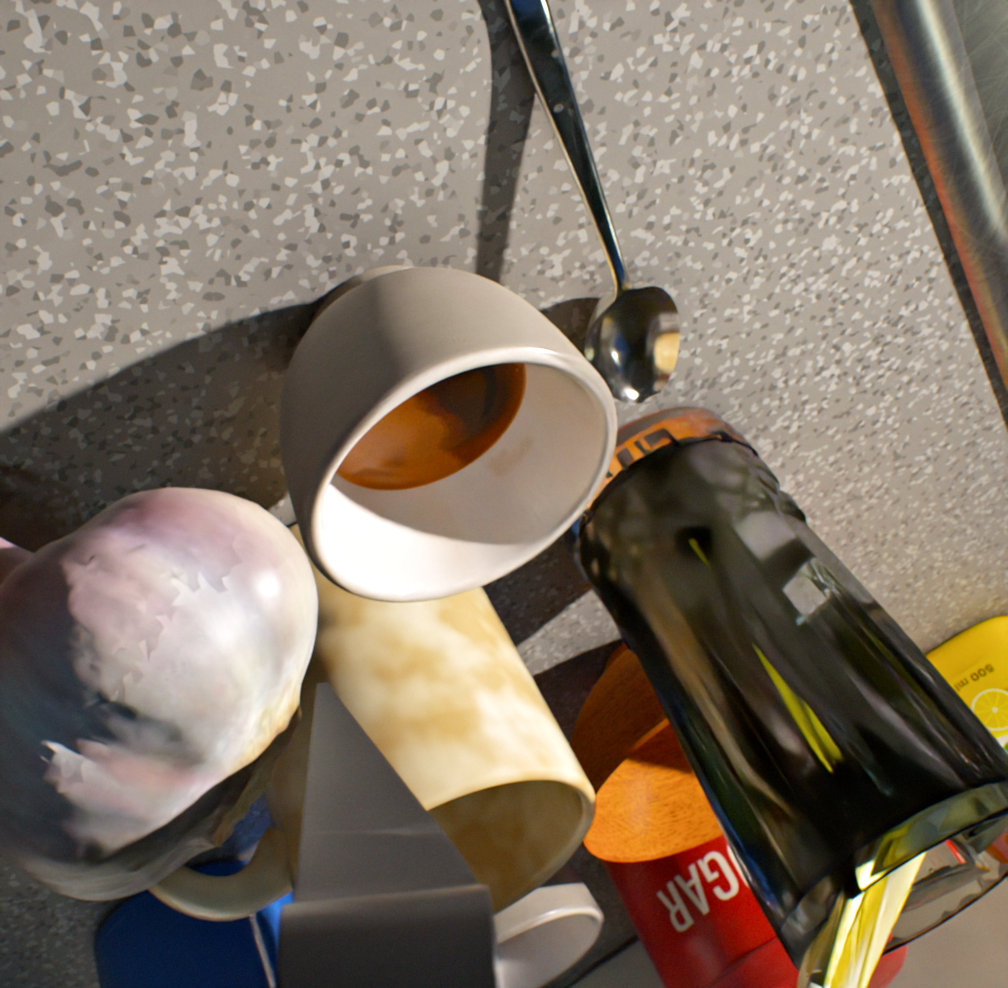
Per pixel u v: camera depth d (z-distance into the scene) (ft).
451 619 1.057
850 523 1.551
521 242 1.001
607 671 1.455
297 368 0.880
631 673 1.389
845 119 1.053
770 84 0.991
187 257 0.882
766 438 1.342
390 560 0.961
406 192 0.920
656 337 1.126
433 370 0.801
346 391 0.820
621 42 0.905
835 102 1.034
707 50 0.942
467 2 0.832
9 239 0.817
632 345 1.130
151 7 0.748
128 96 0.781
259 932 1.437
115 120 0.789
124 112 0.788
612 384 1.132
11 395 0.904
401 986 0.348
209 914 0.990
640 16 0.896
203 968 1.388
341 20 0.804
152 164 0.821
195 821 0.520
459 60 0.860
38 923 1.431
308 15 0.792
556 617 1.424
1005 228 1.234
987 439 1.543
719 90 0.974
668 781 1.636
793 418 1.336
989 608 1.921
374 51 0.829
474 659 1.031
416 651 1.017
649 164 0.998
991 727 1.841
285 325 0.962
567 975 2.331
